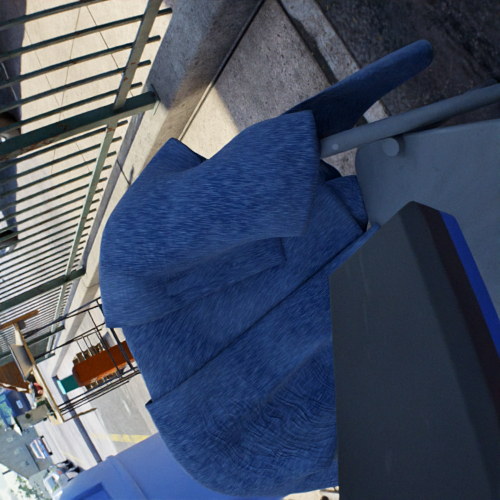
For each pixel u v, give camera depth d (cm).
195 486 177.4
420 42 83.5
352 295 7.9
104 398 648.8
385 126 63.4
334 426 71.5
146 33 150.9
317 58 139.6
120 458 186.2
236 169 61.6
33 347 620.2
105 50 150.9
